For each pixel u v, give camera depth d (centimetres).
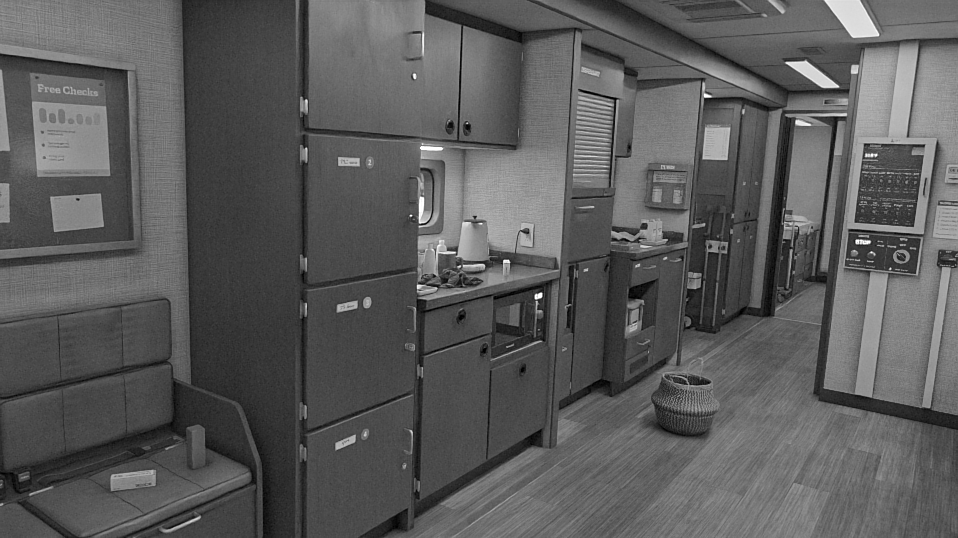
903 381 403.7
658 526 272.0
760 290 671.4
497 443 303.6
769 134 652.4
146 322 217.3
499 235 346.8
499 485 301.0
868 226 396.7
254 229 209.7
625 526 271.0
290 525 214.1
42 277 195.7
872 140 391.3
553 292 332.0
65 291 201.3
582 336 393.1
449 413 270.3
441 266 298.7
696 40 411.1
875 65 396.0
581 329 390.8
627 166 500.9
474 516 273.7
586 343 398.7
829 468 332.3
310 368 207.2
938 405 394.8
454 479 278.9
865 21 331.4
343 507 226.6
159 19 214.5
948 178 378.9
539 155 328.8
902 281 399.0
